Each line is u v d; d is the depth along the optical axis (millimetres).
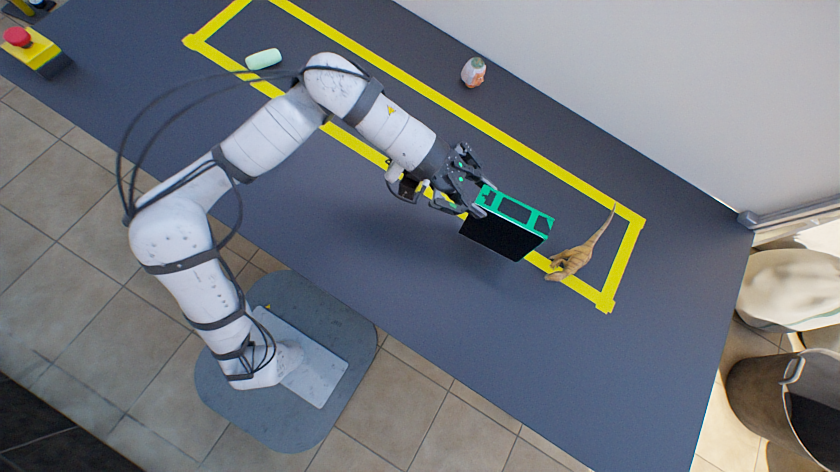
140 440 1173
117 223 1364
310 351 1042
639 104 789
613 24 683
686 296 793
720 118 718
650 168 884
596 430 681
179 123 748
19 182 1359
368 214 746
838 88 576
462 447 1301
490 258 755
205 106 767
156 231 423
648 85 743
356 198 753
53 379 1190
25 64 712
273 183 737
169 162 720
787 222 797
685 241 835
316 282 690
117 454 1144
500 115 868
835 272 1327
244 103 782
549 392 690
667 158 866
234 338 609
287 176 746
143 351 1250
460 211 551
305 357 1036
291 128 459
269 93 798
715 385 1505
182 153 729
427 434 1297
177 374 1244
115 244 1341
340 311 1097
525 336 716
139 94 754
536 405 679
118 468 1094
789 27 547
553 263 716
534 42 806
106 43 779
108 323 1261
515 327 718
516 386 685
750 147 732
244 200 718
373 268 714
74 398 1182
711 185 860
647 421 699
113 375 1217
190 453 1182
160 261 446
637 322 758
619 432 686
